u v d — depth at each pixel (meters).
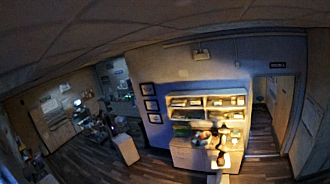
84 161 3.815
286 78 2.191
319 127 1.053
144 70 3.147
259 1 0.435
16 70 0.496
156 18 0.676
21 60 0.432
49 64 1.011
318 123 1.092
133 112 6.400
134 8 0.437
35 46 0.385
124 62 6.250
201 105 2.609
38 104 4.370
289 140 2.063
